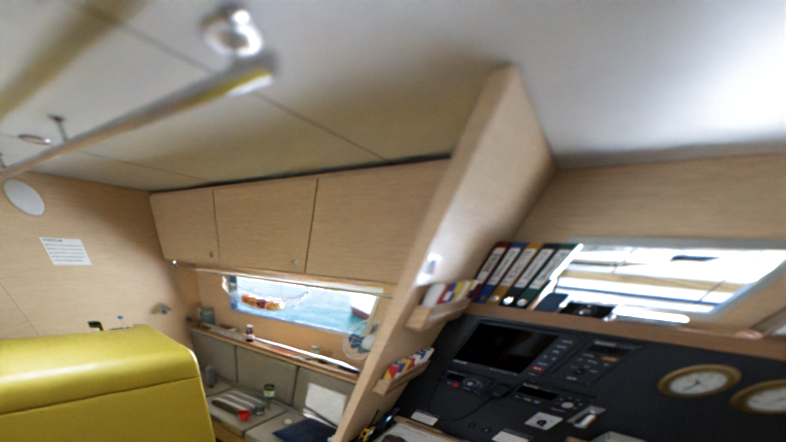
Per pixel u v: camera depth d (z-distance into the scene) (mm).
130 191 1514
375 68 426
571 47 363
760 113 487
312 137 698
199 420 1281
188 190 1389
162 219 1617
